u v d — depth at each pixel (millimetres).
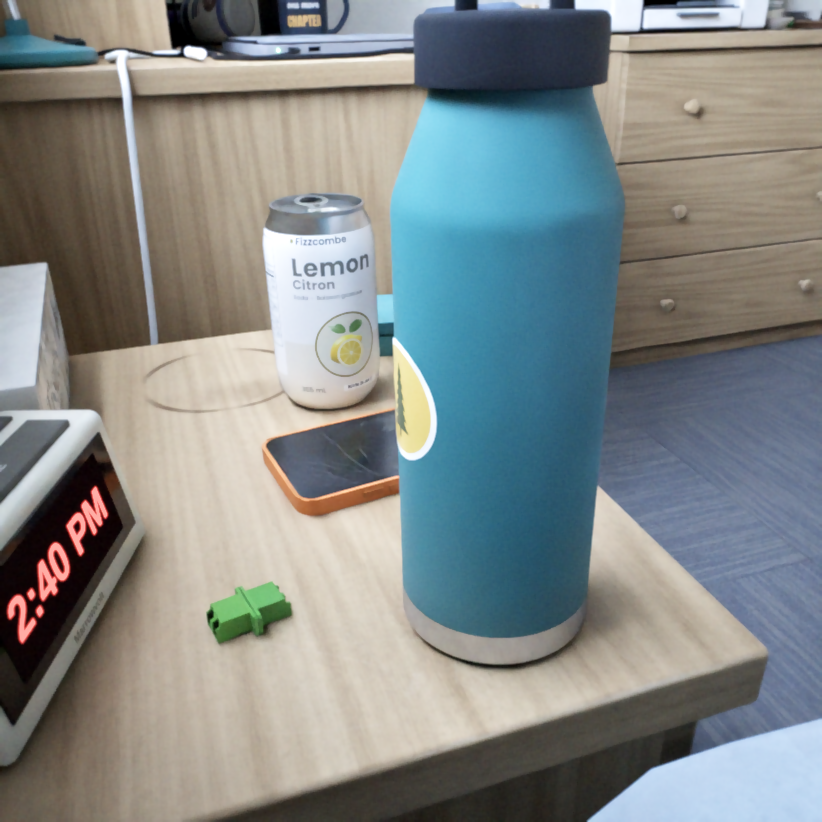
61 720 273
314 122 869
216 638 307
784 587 1212
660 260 1840
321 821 255
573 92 218
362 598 328
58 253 841
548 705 275
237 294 922
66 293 860
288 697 280
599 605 321
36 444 307
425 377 249
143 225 822
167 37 1009
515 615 278
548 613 282
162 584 338
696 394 1834
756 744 160
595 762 307
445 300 232
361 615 318
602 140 228
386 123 895
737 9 1716
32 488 287
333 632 310
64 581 295
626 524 372
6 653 256
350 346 465
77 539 308
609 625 310
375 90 876
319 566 347
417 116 902
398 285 249
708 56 1663
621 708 281
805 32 1695
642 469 1536
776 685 1036
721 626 308
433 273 231
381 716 272
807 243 1961
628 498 1444
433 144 225
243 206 882
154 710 276
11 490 282
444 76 215
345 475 400
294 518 381
